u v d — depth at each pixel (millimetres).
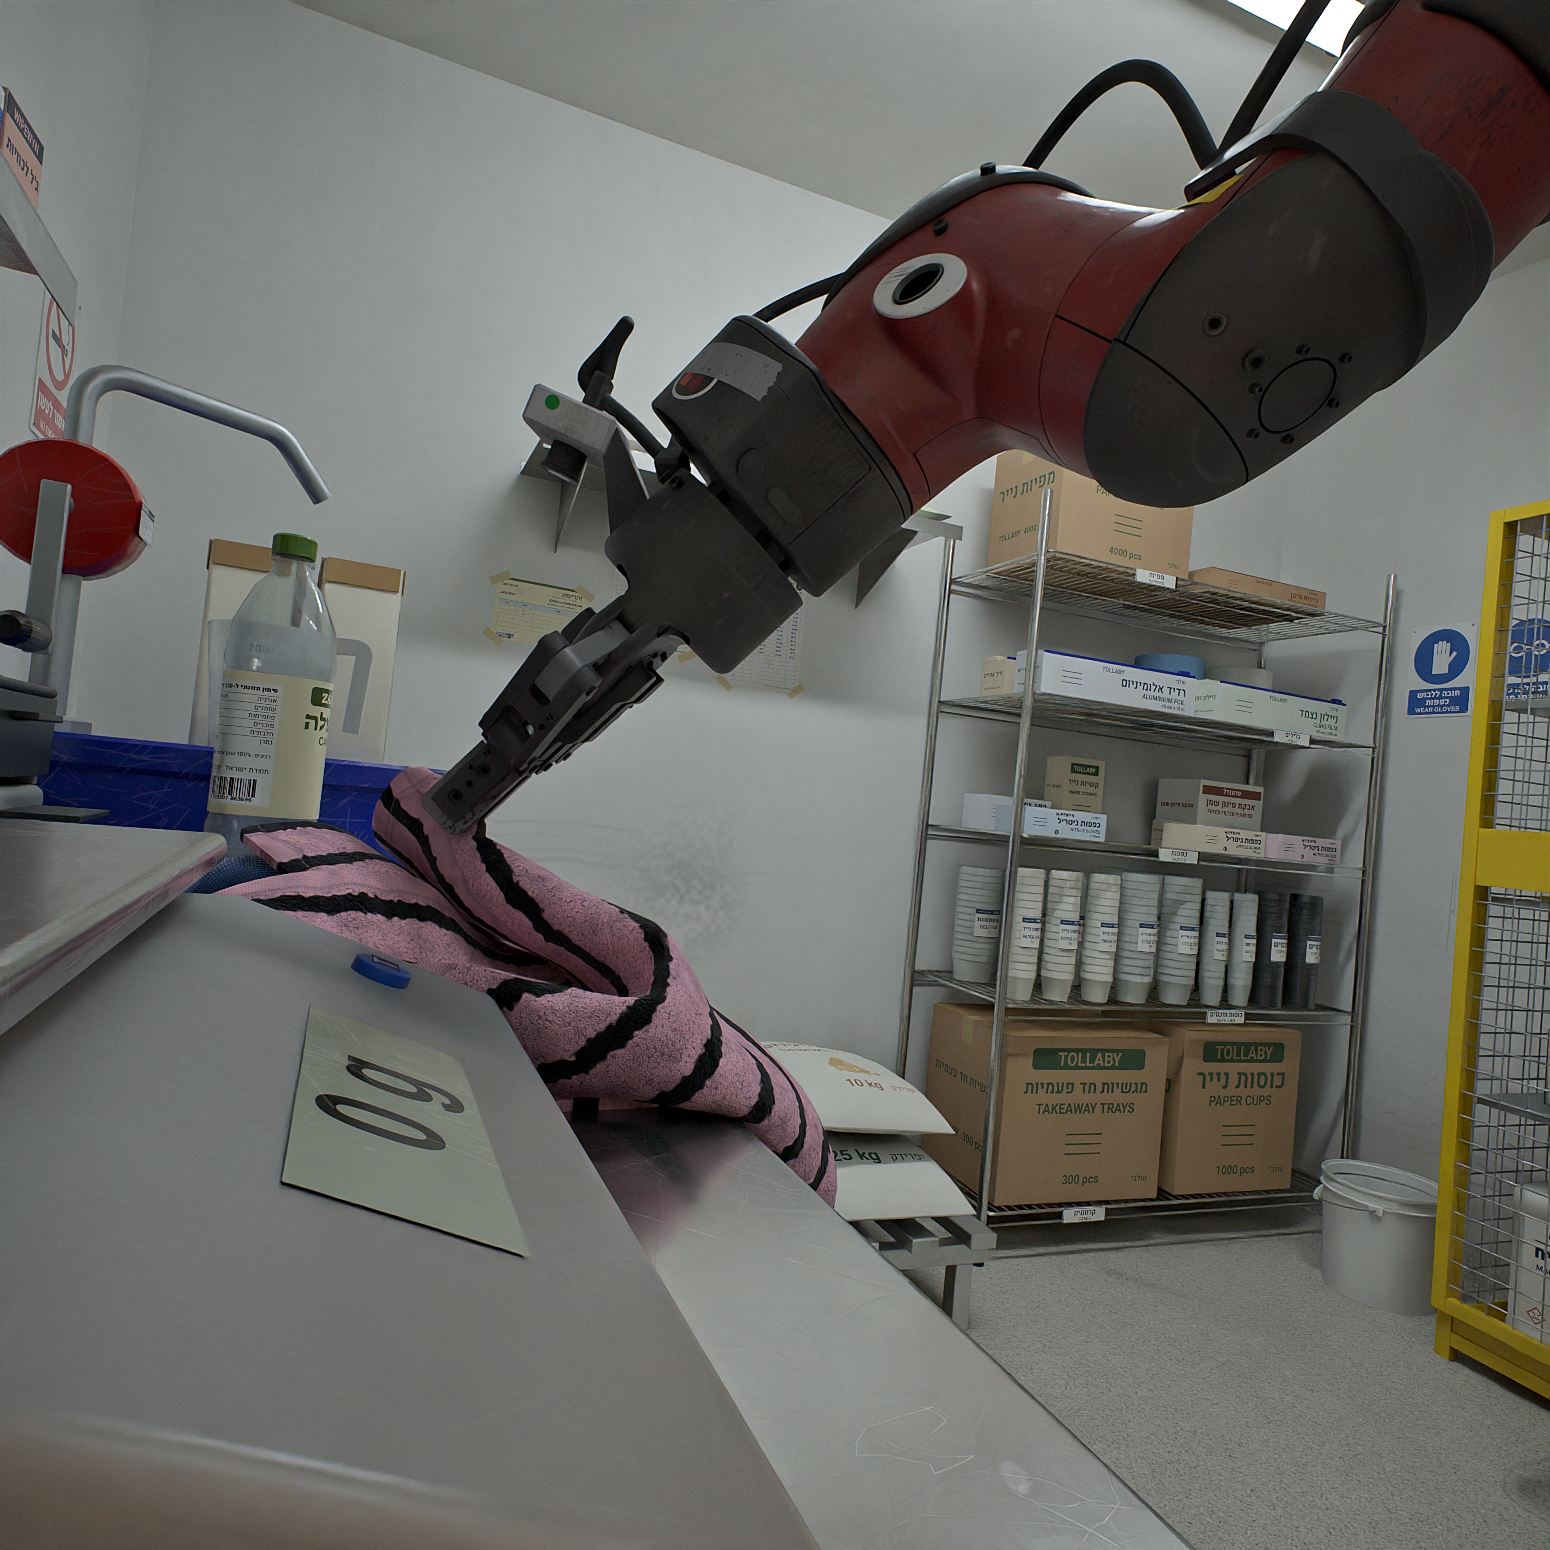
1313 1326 2258
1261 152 295
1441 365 2901
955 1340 228
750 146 2521
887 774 2779
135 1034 157
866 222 2741
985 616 2895
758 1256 260
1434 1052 2713
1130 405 308
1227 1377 2003
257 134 2189
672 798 2547
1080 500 2530
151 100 2116
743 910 2622
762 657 2634
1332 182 276
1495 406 2749
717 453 370
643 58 2261
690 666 2562
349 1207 131
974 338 361
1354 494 3107
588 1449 102
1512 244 298
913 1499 175
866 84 2270
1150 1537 172
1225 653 3237
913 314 357
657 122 2468
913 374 381
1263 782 3297
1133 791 3103
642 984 379
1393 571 2963
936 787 2839
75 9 1653
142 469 2112
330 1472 83
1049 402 337
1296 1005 2825
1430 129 272
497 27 2216
